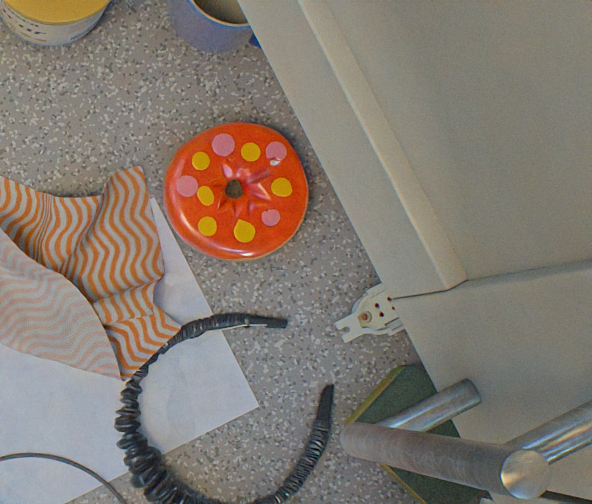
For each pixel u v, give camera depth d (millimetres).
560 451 378
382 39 460
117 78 1130
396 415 508
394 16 441
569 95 357
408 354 1117
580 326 395
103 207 1113
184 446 1111
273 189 1093
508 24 370
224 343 1116
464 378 514
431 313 515
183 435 1111
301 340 1117
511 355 457
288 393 1115
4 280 1114
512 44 374
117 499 1108
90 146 1126
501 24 374
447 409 506
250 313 1118
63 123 1128
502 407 489
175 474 1110
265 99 1130
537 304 417
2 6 1066
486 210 444
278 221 1092
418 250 497
